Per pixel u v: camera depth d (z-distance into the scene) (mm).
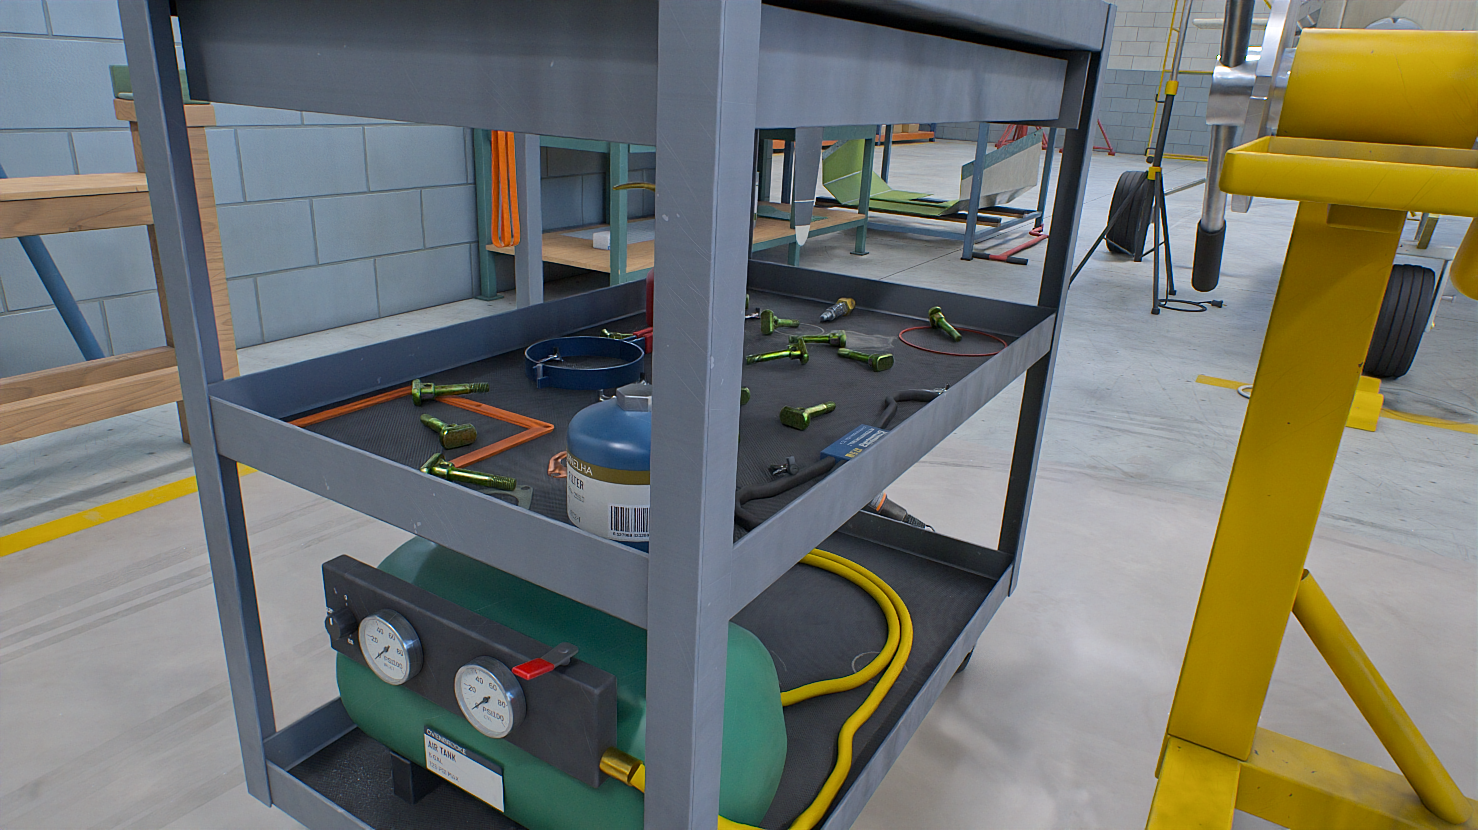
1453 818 895
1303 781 942
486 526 596
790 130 3962
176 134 700
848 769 937
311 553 1589
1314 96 774
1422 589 1668
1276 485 877
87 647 1310
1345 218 578
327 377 855
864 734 1004
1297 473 865
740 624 1195
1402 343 2825
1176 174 10862
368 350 887
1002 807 1107
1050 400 2590
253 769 868
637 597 541
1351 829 926
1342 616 1565
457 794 892
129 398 1717
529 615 775
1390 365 2890
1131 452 2241
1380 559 1771
